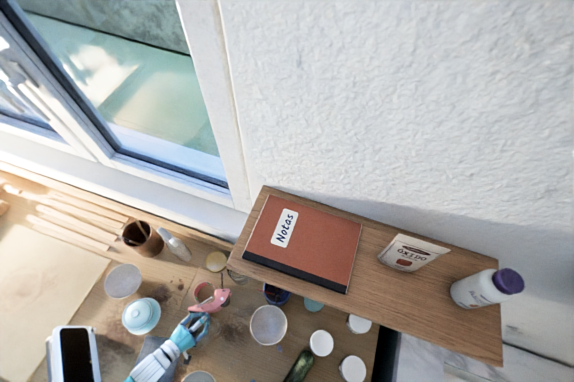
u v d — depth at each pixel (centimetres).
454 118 34.4
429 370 96.0
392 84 33.4
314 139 46.1
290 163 54.0
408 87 33.1
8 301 102.2
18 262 109.3
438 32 27.3
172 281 109.1
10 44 62.4
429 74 31.0
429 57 29.5
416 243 46.7
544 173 36.8
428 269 55.9
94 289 106.6
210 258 112.9
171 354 82.5
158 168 97.3
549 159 34.9
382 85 34.0
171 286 108.3
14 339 96.4
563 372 97.5
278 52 34.9
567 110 29.5
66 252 111.9
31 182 128.5
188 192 98.8
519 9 24.0
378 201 54.8
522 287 41.9
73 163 108.7
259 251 55.1
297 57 34.6
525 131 32.8
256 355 97.9
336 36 30.9
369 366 97.6
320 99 38.9
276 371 95.8
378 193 52.6
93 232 116.8
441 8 25.7
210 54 45.4
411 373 95.4
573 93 28.0
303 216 59.3
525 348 101.4
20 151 110.4
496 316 51.9
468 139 36.3
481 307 52.6
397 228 60.1
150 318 96.0
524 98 29.8
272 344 94.4
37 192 126.1
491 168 38.9
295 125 44.8
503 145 35.3
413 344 99.8
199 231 116.4
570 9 23.0
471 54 28.0
